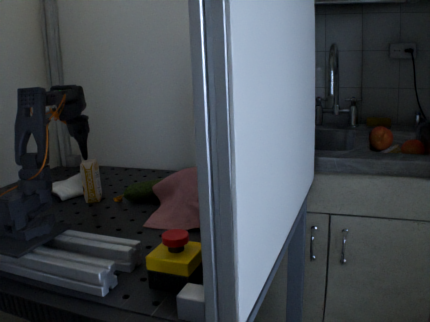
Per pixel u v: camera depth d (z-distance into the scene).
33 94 0.698
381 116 1.599
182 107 1.167
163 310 0.528
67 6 1.221
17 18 1.134
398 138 1.462
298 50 0.756
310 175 1.008
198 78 0.411
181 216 0.820
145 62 1.173
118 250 0.625
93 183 0.951
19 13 1.139
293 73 0.713
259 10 0.479
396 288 1.151
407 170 1.037
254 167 0.491
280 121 0.623
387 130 1.337
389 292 1.162
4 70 1.108
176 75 1.148
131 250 0.629
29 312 0.572
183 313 0.501
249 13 0.440
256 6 0.466
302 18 0.791
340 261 1.191
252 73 0.462
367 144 1.254
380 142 1.336
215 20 0.389
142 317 0.518
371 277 1.172
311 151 1.002
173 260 0.555
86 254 0.662
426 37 1.457
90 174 0.946
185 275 0.551
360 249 1.163
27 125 0.700
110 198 0.996
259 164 0.513
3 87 1.110
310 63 0.920
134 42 1.169
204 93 0.413
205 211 0.448
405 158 1.062
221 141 0.420
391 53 1.498
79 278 0.579
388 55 1.529
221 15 0.386
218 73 0.402
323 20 1.586
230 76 0.399
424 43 1.466
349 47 1.576
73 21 1.227
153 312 0.524
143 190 0.945
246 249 0.477
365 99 1.606
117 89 1.231
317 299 1.256
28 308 0.570
